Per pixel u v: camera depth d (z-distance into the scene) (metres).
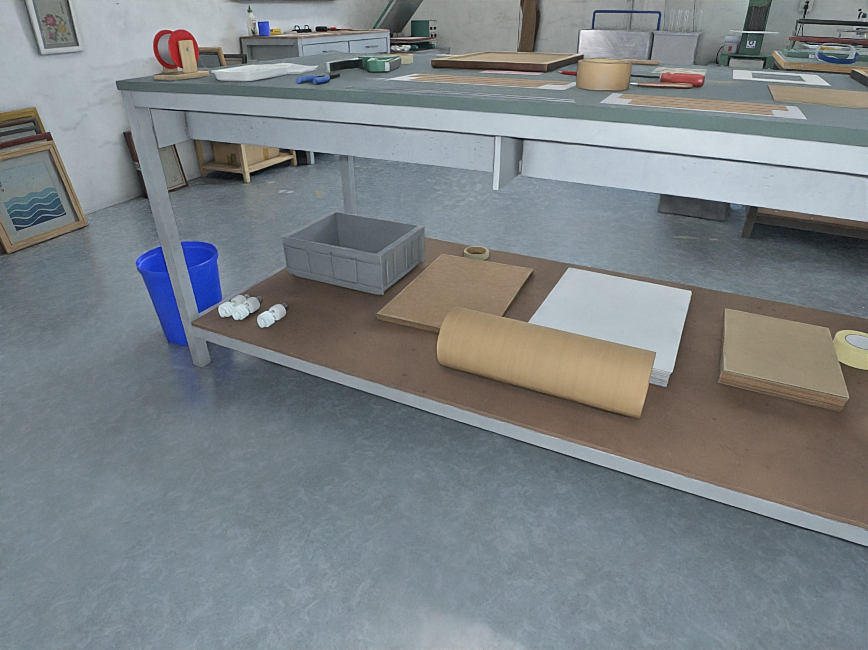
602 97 0.947
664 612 1.017
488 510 1.238
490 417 1.277
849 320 1.634
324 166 3.948
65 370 1.727
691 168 0.958
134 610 1.024
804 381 1.297
